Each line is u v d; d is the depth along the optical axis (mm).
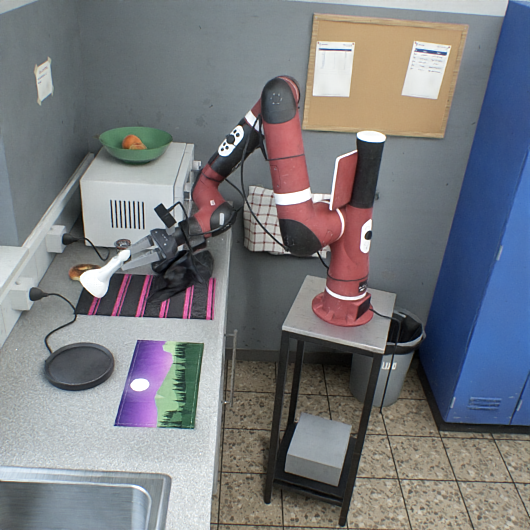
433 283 2888
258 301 2936
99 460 1345
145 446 1390
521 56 2104
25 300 1714
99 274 1741
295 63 2361
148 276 2036
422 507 2382
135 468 1333
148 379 1590
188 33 2301
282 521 2285
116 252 2172
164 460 1358
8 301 1701
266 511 2319
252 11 2262
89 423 1440
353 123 2473
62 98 2126
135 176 2105
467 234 2519
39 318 1794
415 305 2953
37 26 1827
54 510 1321
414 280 2878
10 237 1762
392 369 2725
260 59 2352
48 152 2005
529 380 2539
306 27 2292
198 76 2384
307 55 2345
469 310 2453
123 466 1335
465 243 2536
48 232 2007
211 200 1855
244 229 2698
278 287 2895
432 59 2342
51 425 1426
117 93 2416
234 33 2302
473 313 2410
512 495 2461
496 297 2321
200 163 2434
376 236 2756
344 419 2786
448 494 2446
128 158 2127
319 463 2229
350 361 3116
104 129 2492
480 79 2395
